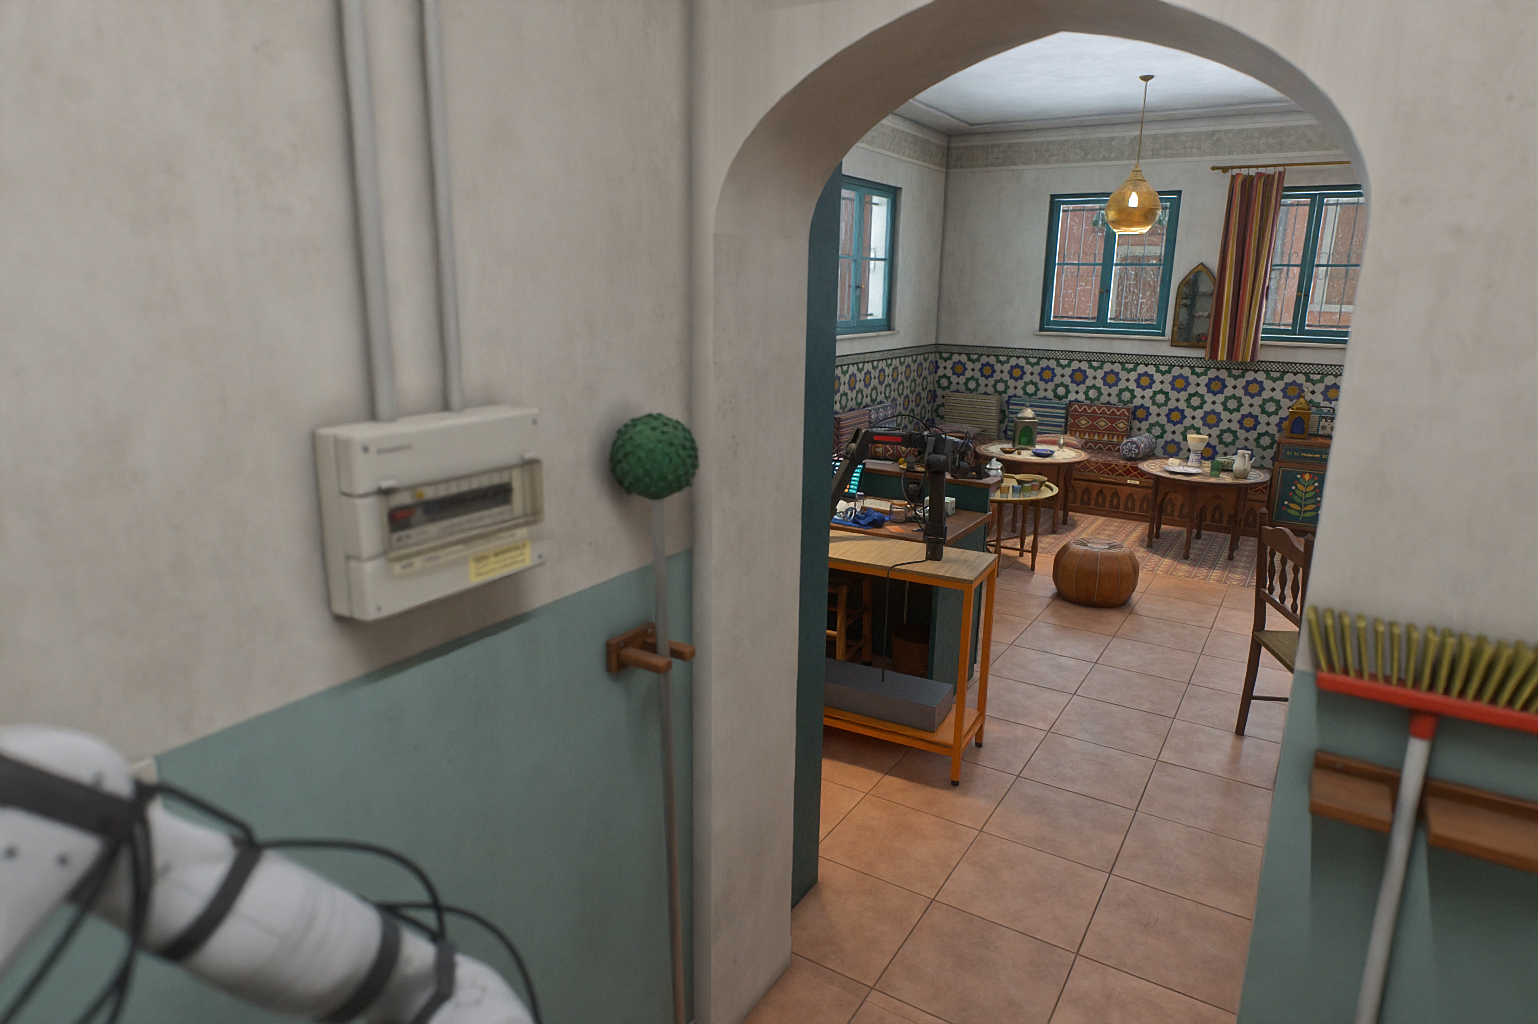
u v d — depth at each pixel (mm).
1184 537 6501
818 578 2429
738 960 2126
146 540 964
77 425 897
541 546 1347
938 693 3382
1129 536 6501
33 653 892
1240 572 5718
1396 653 1166
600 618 1609
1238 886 2714
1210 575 5646
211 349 993
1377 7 1100
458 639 1342
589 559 1564
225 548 1036
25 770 524
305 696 1146
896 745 3508
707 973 2031
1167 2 1215
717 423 1747
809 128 1681
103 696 950
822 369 2286
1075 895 2661
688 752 1910
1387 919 1227
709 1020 2057
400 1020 787
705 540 1797
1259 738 3615
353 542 1100
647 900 1857
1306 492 6478
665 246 1620
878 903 2611
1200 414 7176
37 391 865
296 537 1106
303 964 658
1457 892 1234
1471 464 1137
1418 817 1225
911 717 3323
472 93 1232
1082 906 2614
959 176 7806
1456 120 1082
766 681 2053
